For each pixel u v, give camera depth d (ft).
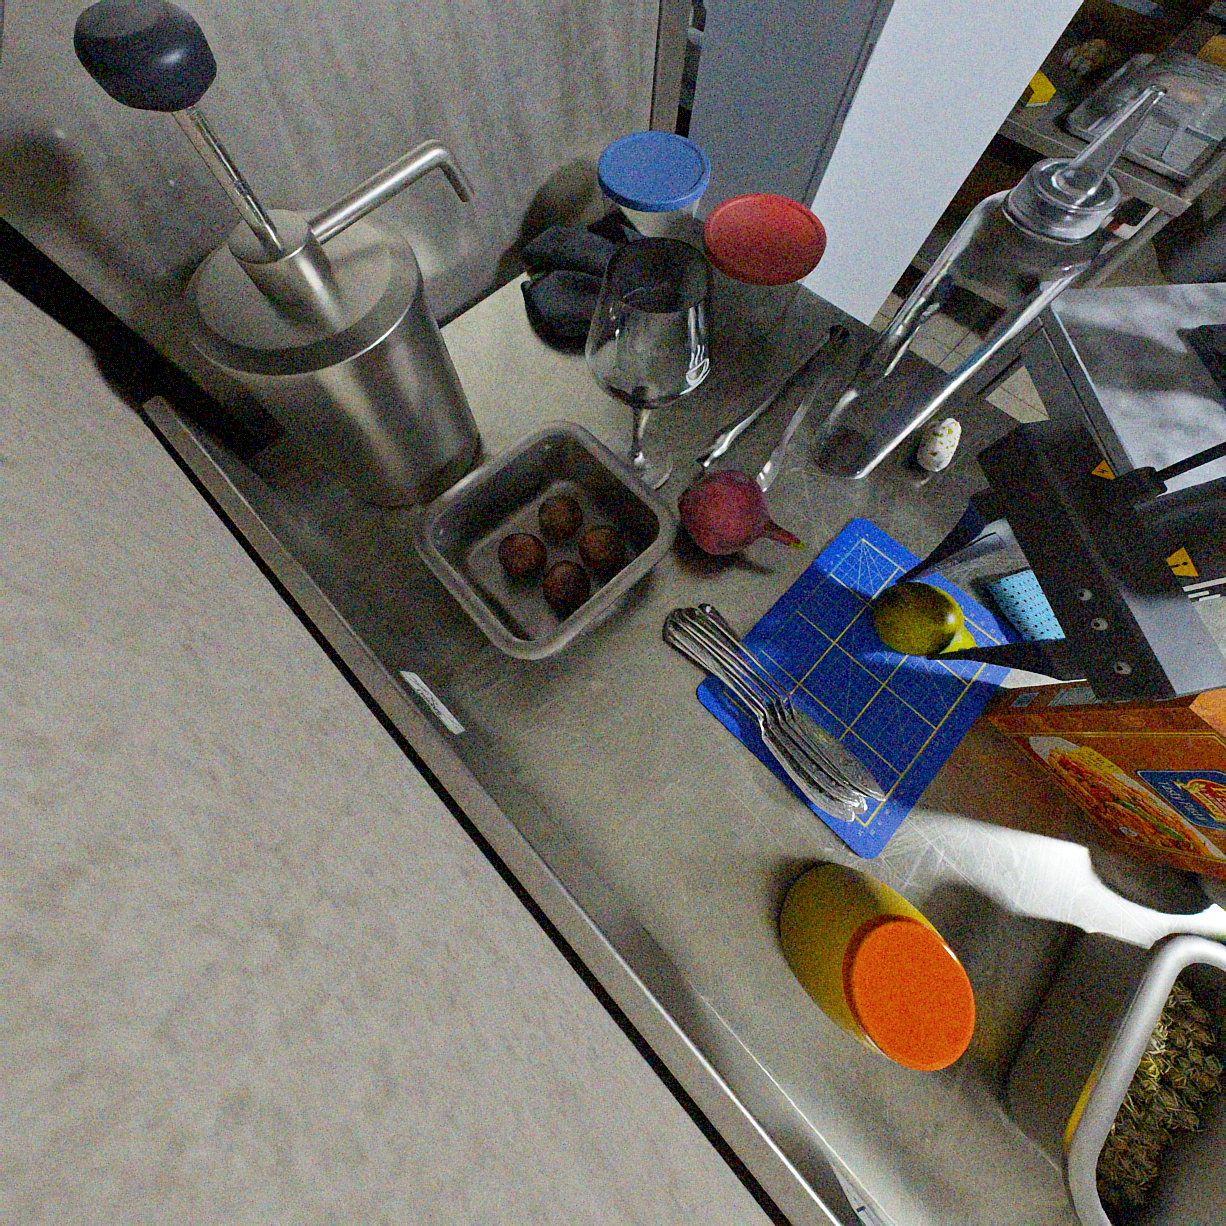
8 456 0.573
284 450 1.438
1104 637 0.576
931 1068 0.741
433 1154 0.339
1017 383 5.008
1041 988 0.967
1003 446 0.662
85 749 0.359
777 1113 0.783
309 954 0.382
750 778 1.109
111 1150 0.216
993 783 1.100
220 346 0.856
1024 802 1.086
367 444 1.074
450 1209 0.319
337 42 1.043
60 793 0.319
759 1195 0.697
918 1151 0.884
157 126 0.943
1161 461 1.519
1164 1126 0.845
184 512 0.913
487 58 1.269
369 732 0.830
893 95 2.759
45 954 0.250
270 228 0.814
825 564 1.282
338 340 0.856
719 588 1.272
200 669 0.560
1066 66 4.051
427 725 0.875
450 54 1.205
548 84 1.431
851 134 2.863
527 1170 0.395
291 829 0.478
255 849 0.420
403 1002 0.424
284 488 1.392
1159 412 1.584
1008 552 1.301
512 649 1.004
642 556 1.077
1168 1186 0.807
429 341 1.022
